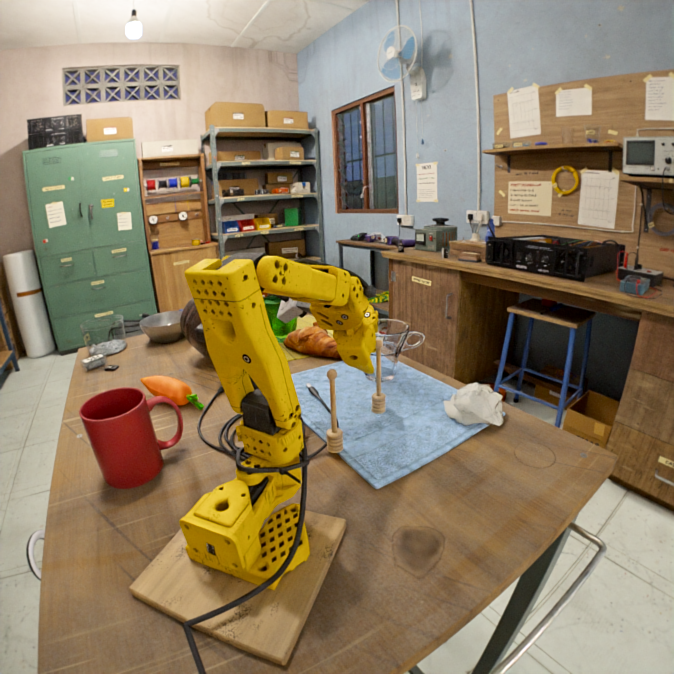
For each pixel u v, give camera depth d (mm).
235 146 3915
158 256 3391
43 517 1259
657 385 1084
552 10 1528
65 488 373
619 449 1244
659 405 1083
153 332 823
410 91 2658
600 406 1582
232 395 302
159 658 202
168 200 3709
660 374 1069
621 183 1552
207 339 274
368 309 443
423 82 2479
